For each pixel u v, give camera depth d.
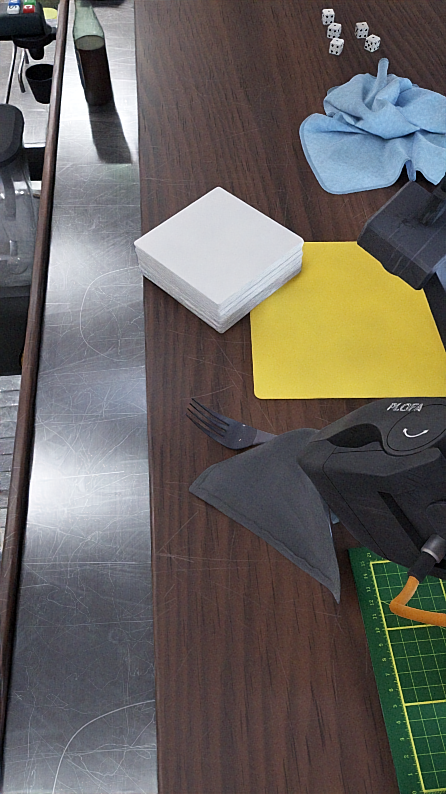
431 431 0.325
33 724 0.457
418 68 0.902
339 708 0.438
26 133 1.338
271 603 0.478
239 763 0.419
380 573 0.488
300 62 0.911
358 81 0.835
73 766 0.442
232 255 0.626
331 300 0.649
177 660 0.455
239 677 0.448
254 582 0.486
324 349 0.613
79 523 0.543
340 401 0.581
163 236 0.643
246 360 0.608
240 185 0.756
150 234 0.645
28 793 0.433
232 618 0.471
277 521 0.513
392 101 0.792
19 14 1.011
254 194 0.747
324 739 0.427
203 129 0.819
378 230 0.270
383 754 0.422
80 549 0.530
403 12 0.993
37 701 0.465
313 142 0.802
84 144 0.846
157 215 0.725
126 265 0.719
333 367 0.600
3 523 0.848
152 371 0.600
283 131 0.817
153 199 0.741
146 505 0.553
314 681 0.447
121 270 0.714
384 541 0.373
